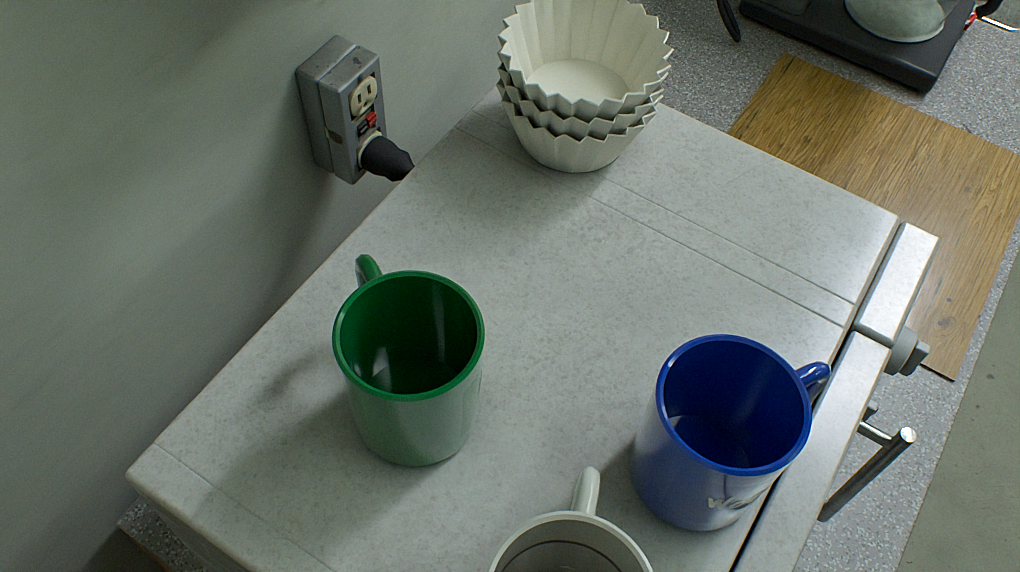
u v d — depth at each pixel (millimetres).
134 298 651
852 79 1108
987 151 1043
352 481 505
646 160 653
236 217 714
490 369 550
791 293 592
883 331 580
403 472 510
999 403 1878
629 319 575
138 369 699
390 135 876
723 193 639
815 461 527
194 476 503
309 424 524
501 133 662
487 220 615
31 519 672
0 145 483
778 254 610
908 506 795
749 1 1138
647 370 554
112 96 536
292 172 754
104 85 526
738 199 636
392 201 621
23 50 466
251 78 644
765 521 505
